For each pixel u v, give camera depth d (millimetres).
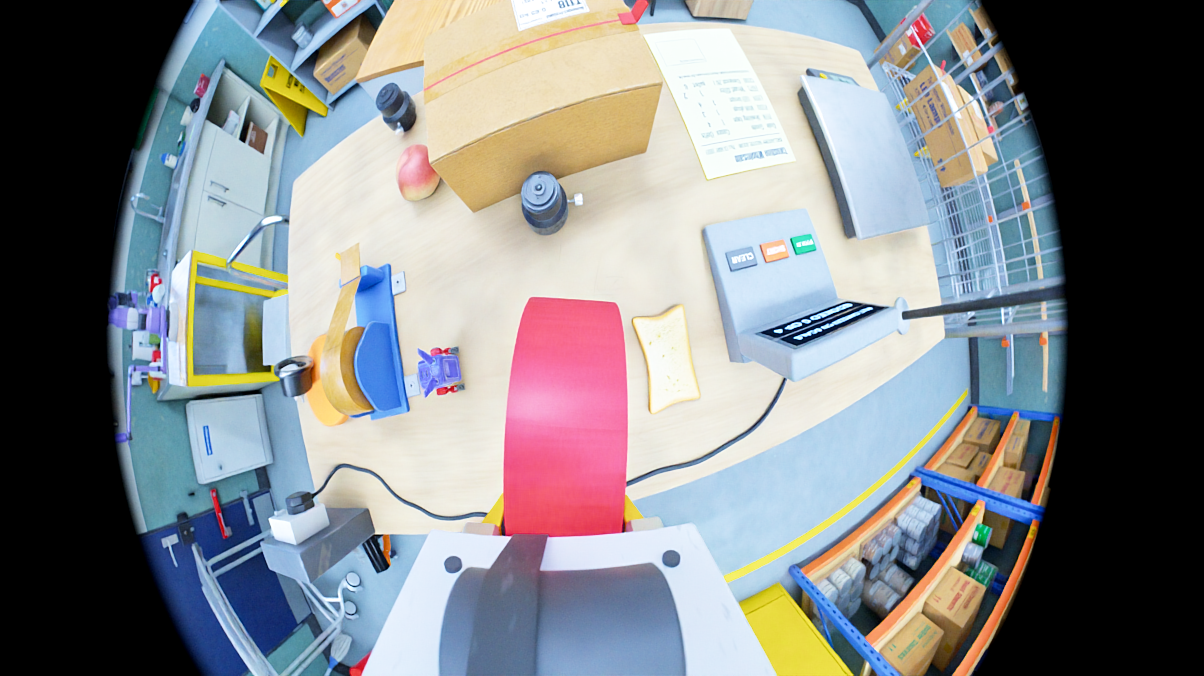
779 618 996
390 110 396
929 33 678
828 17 1336
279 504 1324
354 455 445
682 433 431
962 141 299
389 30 565
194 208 626
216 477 791
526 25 307
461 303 448
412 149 388
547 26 306
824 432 1247
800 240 406
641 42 302
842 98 390
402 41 559
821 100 391
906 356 418
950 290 1229
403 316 450
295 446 1331
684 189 444
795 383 427
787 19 1340
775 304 394
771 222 420
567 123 332
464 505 436
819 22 1335
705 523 1254
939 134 376
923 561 888
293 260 466
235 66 677
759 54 451
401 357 448
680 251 441
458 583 52
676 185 445
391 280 449
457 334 446
